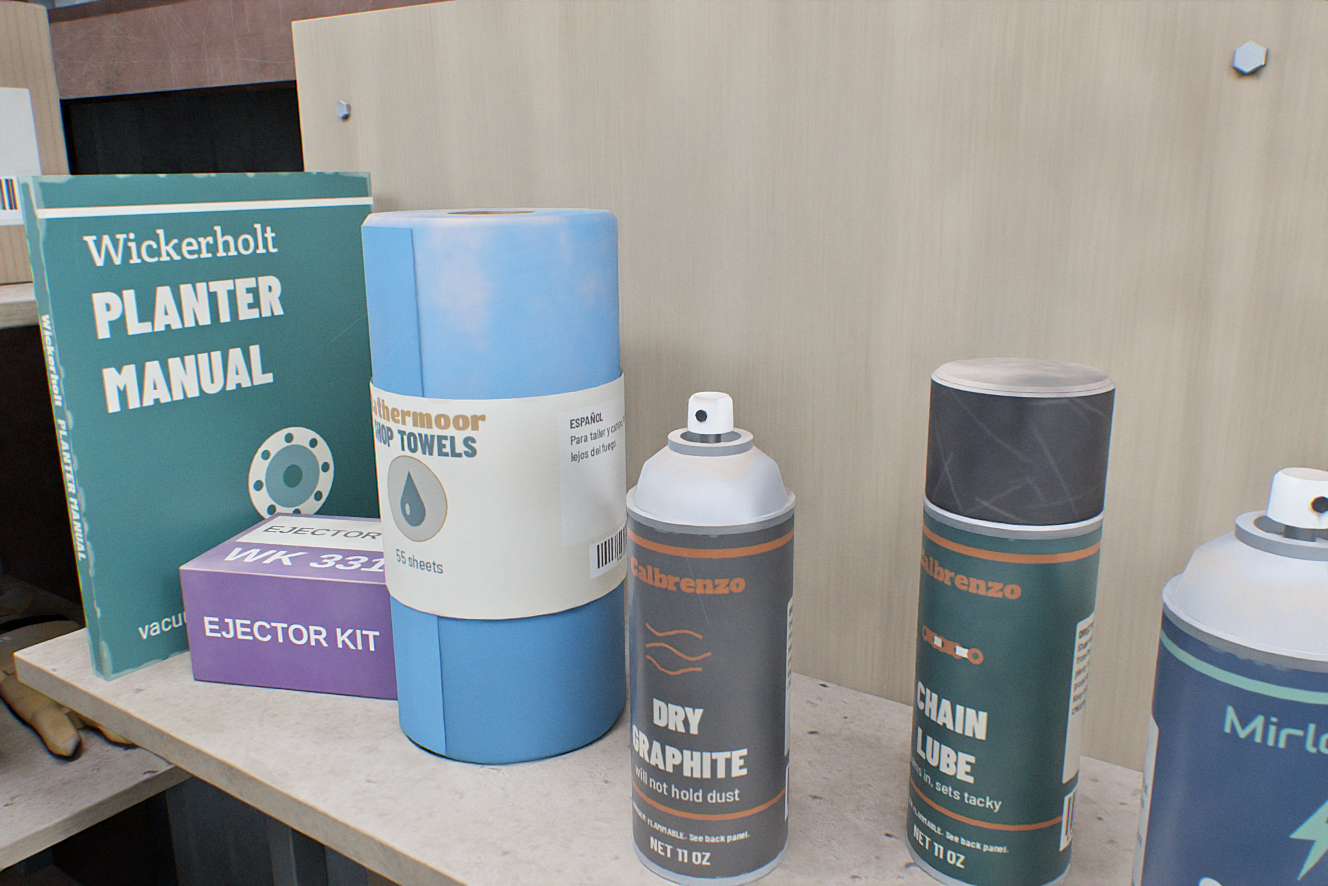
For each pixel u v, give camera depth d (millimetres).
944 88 501
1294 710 290
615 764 524
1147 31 448
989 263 506
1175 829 320
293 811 505
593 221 487
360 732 556
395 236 469
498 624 504
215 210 628
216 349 641
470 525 491
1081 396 376
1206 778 308
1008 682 402
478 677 511
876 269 539
